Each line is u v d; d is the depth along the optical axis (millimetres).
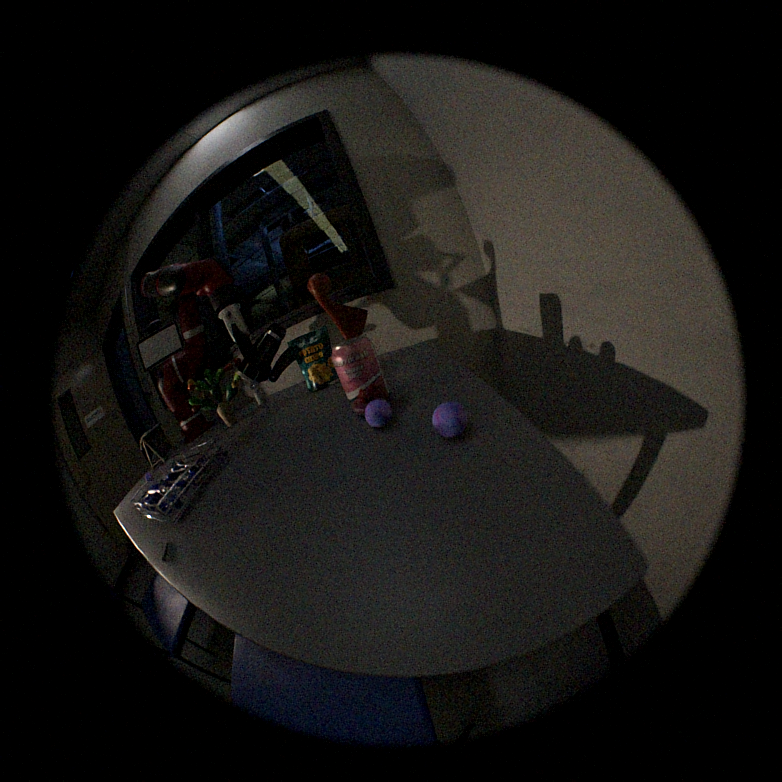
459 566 90
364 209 540
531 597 57
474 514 120
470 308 721
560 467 122
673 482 104
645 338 160
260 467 257
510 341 686
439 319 739
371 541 123
